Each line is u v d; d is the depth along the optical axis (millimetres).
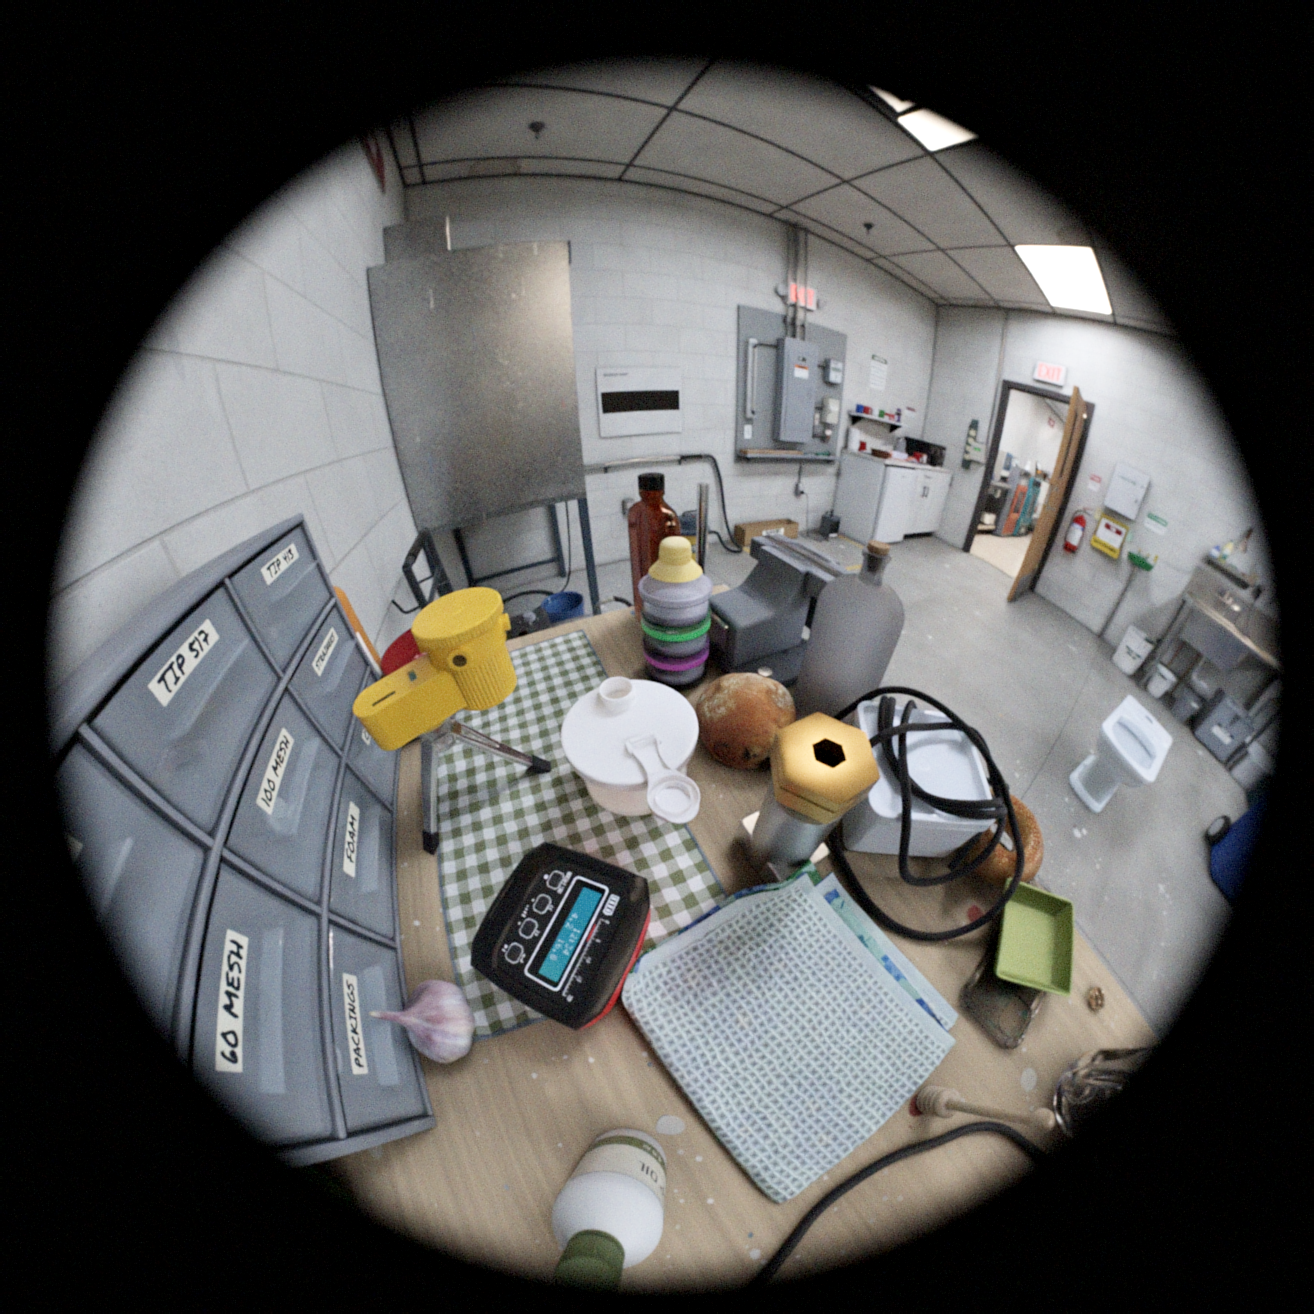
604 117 492
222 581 121
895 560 3023
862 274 1867
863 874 248
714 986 188
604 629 523
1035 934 158
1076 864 814
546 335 980
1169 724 1190
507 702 412
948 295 1880
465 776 331
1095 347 1068
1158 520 1230
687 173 971
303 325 313
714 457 2631
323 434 475
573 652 482
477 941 182
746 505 3078
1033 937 157
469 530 2248
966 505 3197
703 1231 59
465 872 256
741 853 273
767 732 313
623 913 192
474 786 323
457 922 222
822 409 2689
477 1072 137
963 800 199
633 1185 61
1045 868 854
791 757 184
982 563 3208
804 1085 129
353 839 203
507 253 706
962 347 2275
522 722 387
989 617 2271
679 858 272
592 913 196
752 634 405
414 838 275
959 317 2083
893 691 295
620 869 215
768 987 185
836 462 3149
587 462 2324
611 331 1784
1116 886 668
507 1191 73
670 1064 146
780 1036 157
